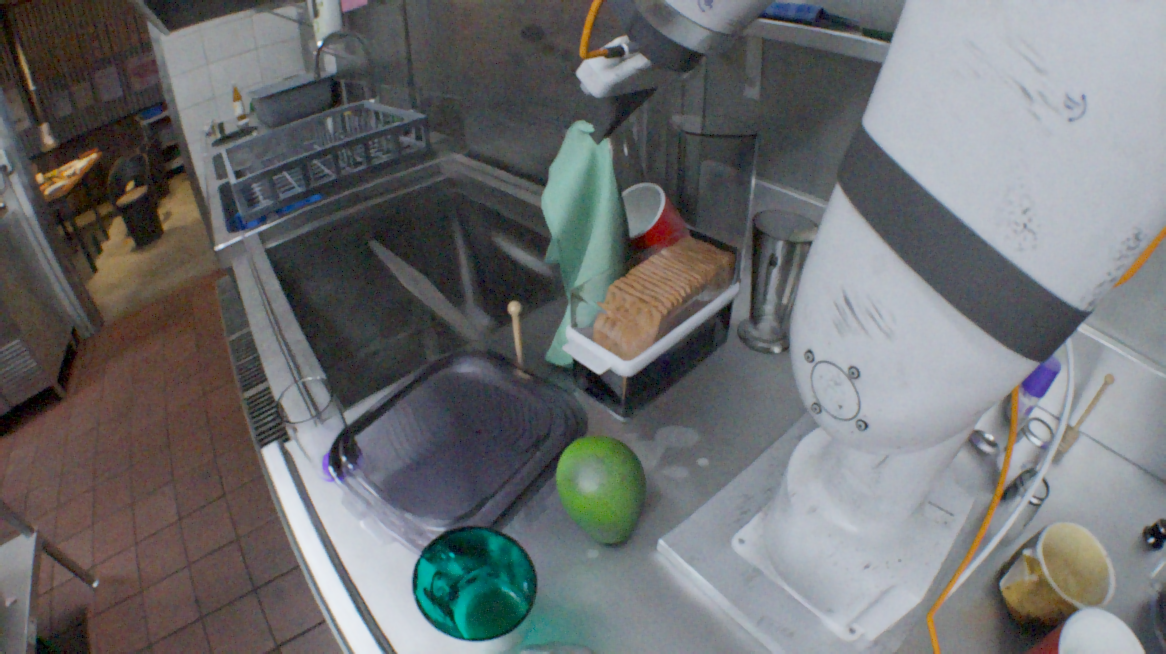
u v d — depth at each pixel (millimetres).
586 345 450
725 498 381
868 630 261
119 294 2395
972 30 68
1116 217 58
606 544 369
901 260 103
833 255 129
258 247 824
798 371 160
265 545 1167
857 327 123
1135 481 319
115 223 3602
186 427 1519
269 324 671
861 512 258
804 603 292
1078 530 251
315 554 336
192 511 1223
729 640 294
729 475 418
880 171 103
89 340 1987
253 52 2136
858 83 499
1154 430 310
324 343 1071
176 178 4585
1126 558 258
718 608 317
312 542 345
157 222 3061
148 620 892
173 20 578
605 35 661
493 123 982
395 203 1062
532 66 813
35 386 1420
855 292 121
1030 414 426
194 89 1992
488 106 970
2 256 1283
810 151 595
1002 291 82
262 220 1299
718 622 307
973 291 87
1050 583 224
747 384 509
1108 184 56
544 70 795
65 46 3212
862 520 260
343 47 1750
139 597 940
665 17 269
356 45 1627
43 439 1369
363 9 1466
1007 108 67
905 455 222
